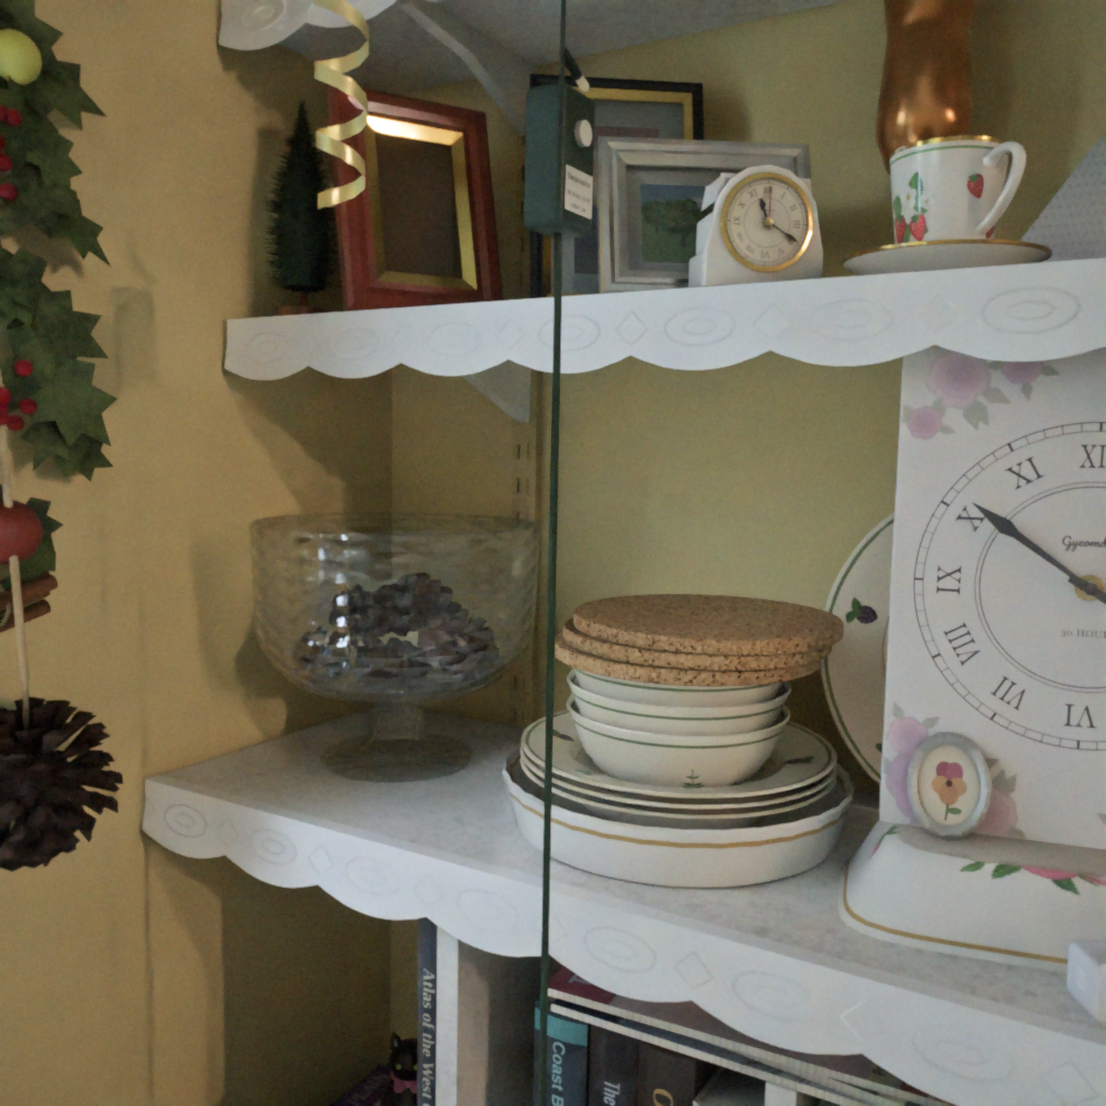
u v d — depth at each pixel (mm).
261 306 898
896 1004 523
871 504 815
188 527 847
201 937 889
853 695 799
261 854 756
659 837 623
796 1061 610
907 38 694
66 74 696
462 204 852
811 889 638
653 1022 651
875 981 528
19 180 676
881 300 587
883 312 587
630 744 673
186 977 878
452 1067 706
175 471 832
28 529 672
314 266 853
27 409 678
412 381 1042
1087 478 572
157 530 821
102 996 807
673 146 736
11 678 724
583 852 649
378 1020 1108
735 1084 655
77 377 711
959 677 602
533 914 636
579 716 703
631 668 650
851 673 802
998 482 586
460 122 860
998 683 596
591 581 952
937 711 607
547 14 817
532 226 488
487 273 851
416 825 732
